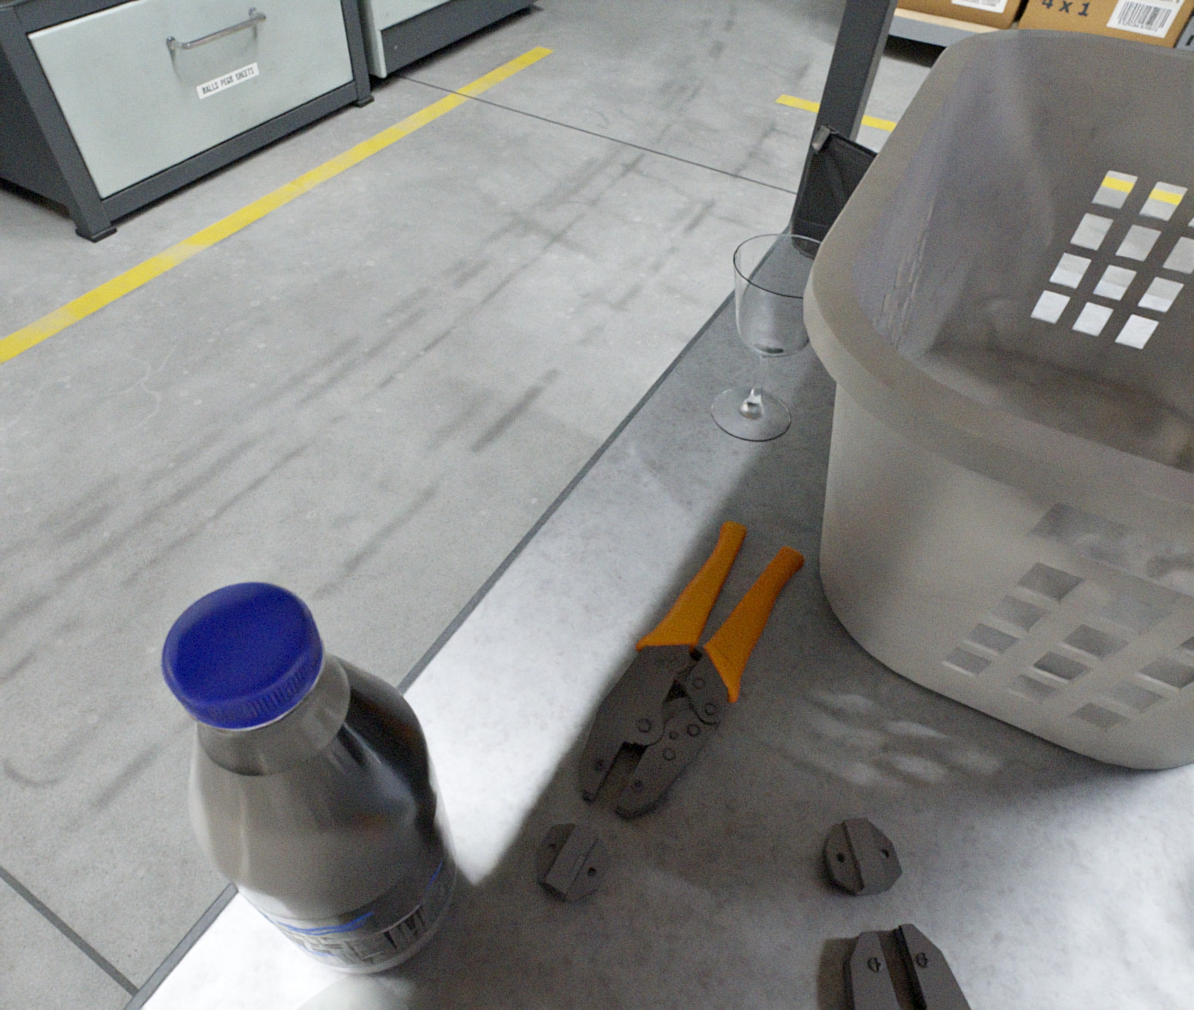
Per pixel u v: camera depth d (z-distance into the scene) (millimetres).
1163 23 1701
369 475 991
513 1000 366
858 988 362
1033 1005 371
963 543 358
